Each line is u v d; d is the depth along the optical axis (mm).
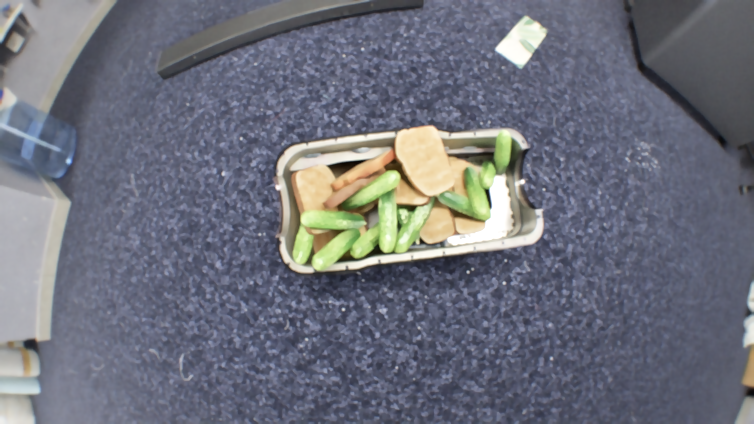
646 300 602
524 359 603
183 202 711
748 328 470
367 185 485
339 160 535
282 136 732
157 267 678
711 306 561
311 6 741
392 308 645
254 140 734
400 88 746
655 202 658
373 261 468
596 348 591
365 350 627
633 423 514
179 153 741
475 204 470
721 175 657
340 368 620
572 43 773
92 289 669
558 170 690
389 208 483
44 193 620
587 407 554
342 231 552
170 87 794
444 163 487
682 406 490
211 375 618
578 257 644
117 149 763
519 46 765
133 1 960
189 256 682
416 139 481
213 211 702
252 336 639
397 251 488
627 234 646
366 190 485
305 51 784
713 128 700
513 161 537
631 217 654
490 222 566
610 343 589
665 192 661
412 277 656
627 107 722
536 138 708
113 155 760
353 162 608
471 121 722
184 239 691
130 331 641
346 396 605
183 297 661
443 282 651
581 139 704
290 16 737
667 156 684
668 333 569
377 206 580
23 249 510
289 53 785
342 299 652
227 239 687
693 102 642
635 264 627
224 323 646
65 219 719
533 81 742
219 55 804
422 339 628
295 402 603
